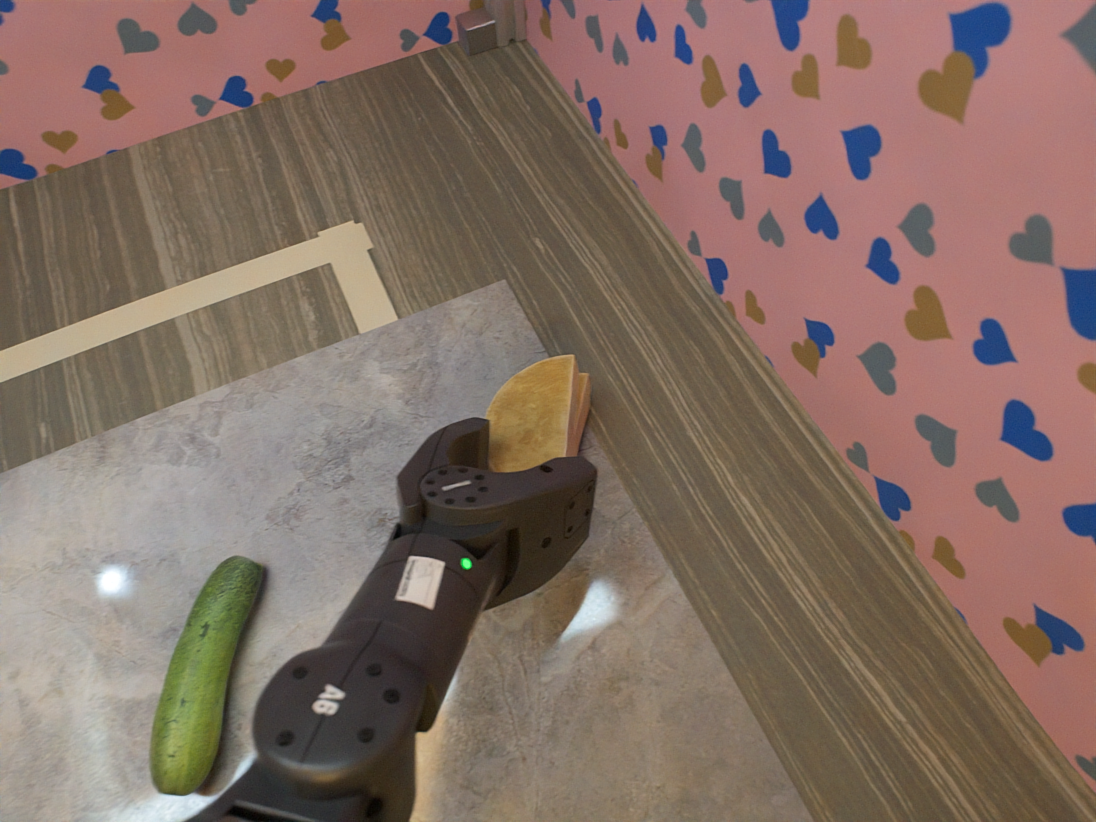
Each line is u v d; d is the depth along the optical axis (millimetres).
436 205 770
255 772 274
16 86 730
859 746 501
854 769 493
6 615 562
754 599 553
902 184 428
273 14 785
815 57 452
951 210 402
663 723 511
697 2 544
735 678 525
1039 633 468
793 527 581
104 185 801
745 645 537
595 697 521
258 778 272
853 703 515
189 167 810
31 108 752
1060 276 354
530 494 410
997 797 482
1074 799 481
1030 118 336
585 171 789
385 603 339
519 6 866
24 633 555
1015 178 356
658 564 567
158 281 728
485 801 490
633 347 672
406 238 748
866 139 441
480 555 401
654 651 535
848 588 555
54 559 584
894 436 533
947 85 371
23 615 562
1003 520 460
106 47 736
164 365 677
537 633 544
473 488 410
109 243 757
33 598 568
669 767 497
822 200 502
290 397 654
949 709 510
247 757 507
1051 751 495
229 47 793
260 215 769
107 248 753
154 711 524
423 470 421
